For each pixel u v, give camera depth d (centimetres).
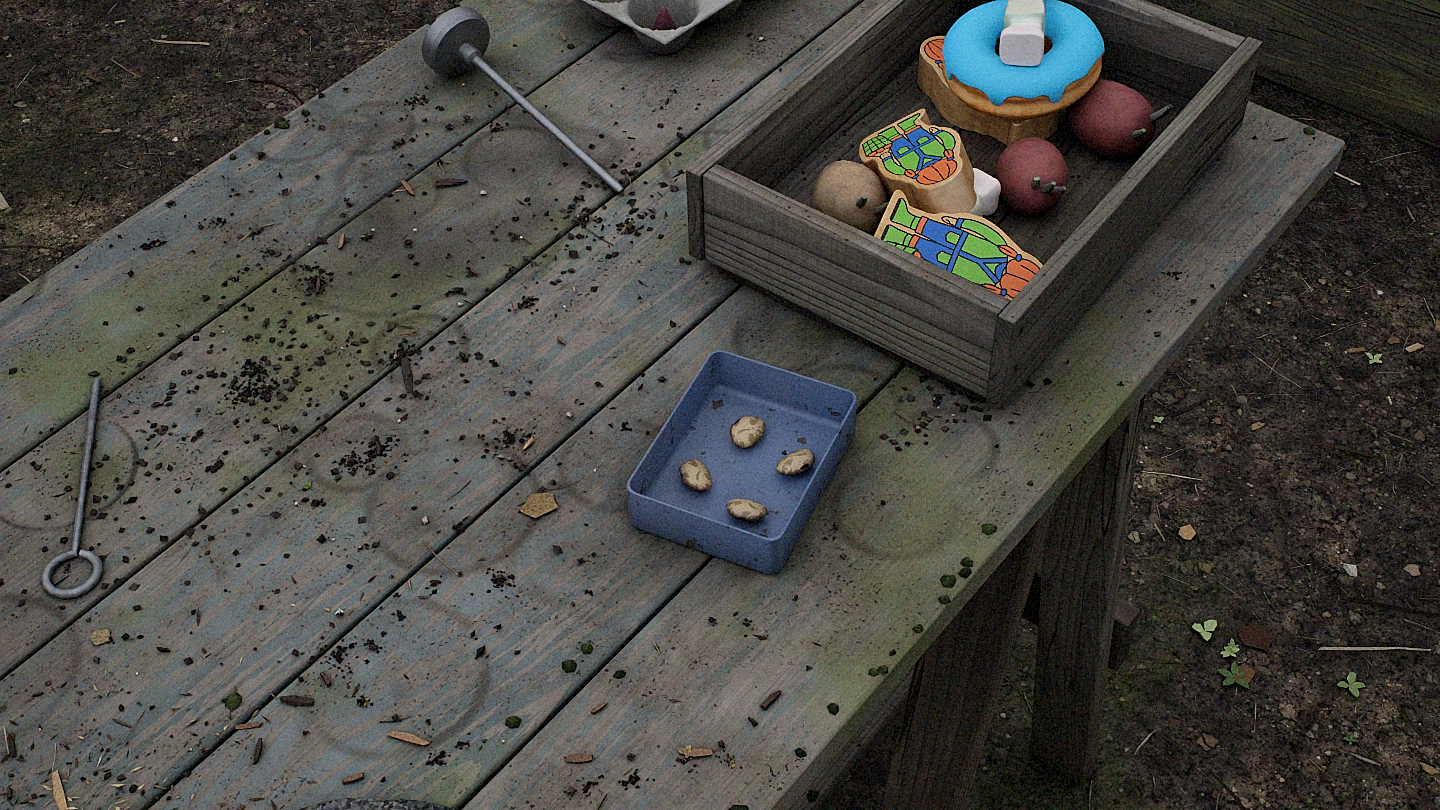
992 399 92.3
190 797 78.4
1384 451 194.8
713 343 97.9
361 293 101.0
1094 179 104.0
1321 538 186.2
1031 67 101.2
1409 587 181.6
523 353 97.5
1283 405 199.7
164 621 85.2
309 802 78.2
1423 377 202.7
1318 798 165.1
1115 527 127.1
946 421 93.5
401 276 102.0
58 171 231.8
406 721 81.1
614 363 96.9
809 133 104.9
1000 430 93.1
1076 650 145.6
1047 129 106.1
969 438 92.7
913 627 84.4
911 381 95.6
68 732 80.8
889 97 109.7
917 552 87.5
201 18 255.2
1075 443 92.4
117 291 101.4
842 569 86.8
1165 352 97.2
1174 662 176.1
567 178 107.9
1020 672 175.6
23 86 244.6
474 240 104.1
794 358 97.0
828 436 92.7
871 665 82.9
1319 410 199.2
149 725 81.1
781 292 98.2
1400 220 222.3
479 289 101.1
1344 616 179.5
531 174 108.2
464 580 86.7
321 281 101.7
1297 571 183.7
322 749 80.1
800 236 94.2
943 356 93.0
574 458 92.1
